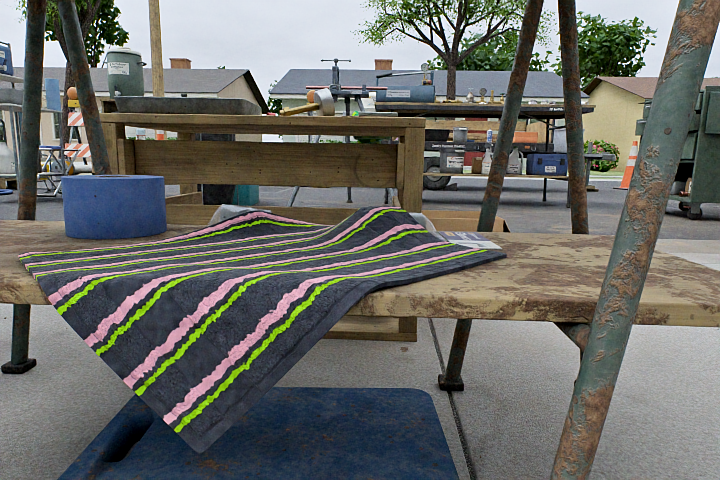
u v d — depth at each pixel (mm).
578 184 742
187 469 538
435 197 5050
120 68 4240
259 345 385
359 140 1372
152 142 1011
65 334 1023
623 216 327
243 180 1015
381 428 626
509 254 560
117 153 980
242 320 385
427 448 585
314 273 419
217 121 958
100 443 583
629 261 322
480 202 4556
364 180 1003
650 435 685
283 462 553
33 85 760
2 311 1162
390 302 387
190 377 391
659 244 2403
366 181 1003
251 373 388
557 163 4276
